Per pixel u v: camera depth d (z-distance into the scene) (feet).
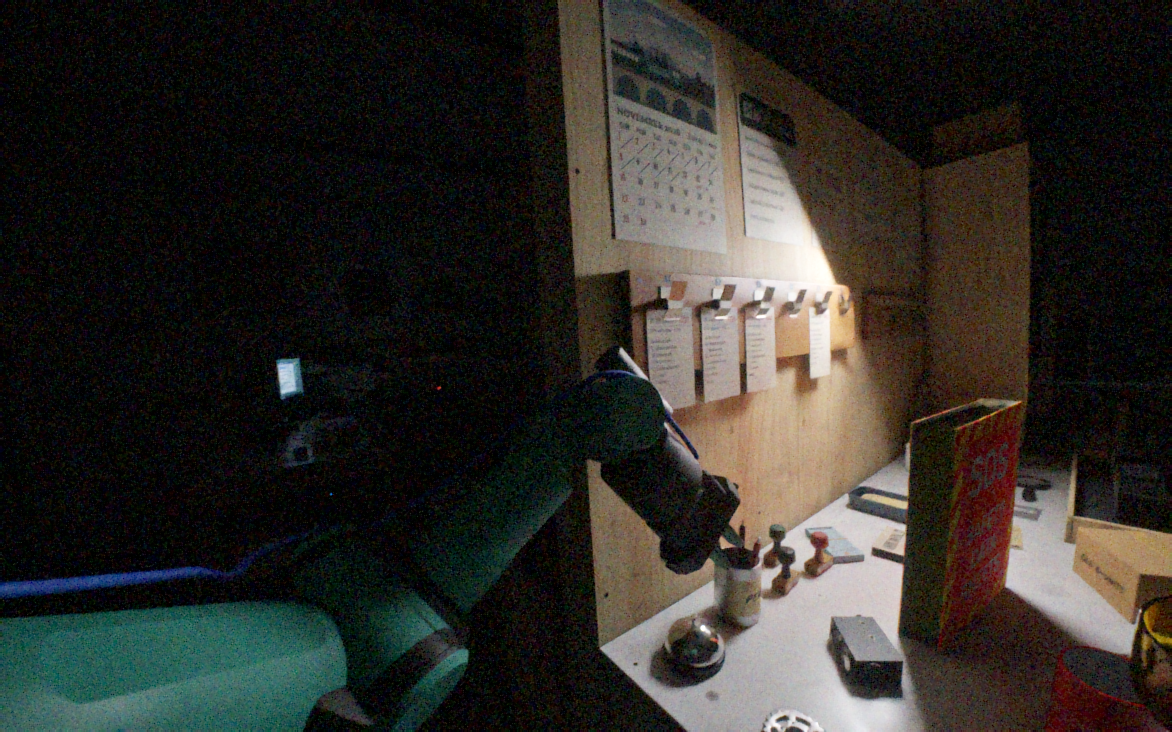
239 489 4.992
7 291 7.456
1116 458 2.767
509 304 14.442
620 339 1.857
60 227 7.899
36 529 8.307
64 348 8.050
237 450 6.433
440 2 4.603
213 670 0.479
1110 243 8.696
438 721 4.533
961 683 1.440
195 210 9.325
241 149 7.288
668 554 1.459
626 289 1.801
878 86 7.168
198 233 9.393
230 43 5.070
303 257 10.780
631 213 1.859
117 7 4.198
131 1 4.160
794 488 2.845
